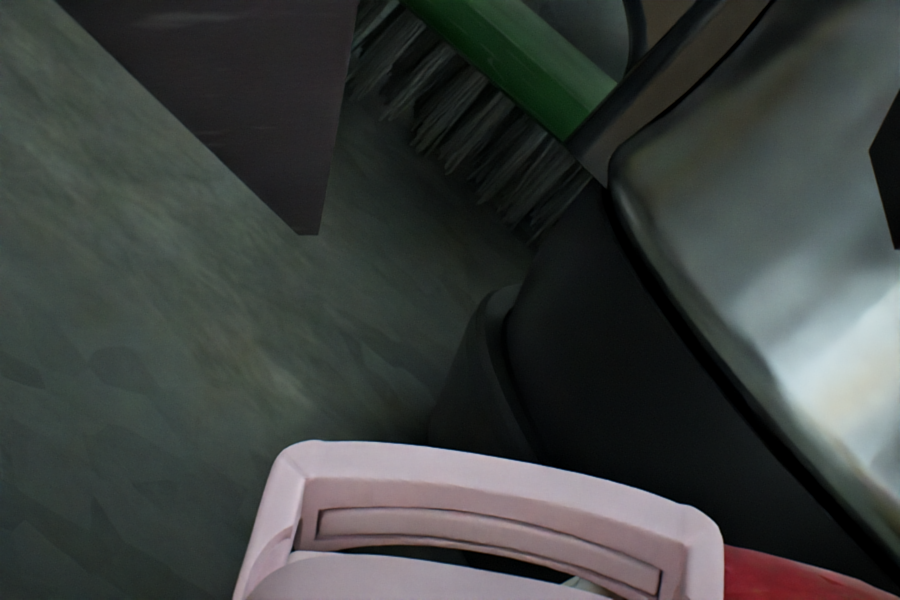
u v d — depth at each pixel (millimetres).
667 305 304
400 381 359
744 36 337
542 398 316
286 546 173
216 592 252
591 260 320
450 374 345
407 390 358
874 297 282
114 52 122
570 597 160
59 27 378
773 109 309
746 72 322
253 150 141
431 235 447
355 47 518
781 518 280
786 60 313
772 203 298
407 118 516
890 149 173
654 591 178
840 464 277
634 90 343
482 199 495
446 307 413
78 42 379
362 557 162
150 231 331
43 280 287
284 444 302
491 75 486
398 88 496
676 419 292
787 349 285
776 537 280
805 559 278
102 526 245
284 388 319
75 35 381
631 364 301
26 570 225
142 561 245
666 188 315
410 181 470
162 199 346
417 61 504
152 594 241
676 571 177
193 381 297
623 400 300
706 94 330
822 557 277
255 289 344
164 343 300
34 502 238
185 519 261
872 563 274
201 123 135
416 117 524
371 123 487
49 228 303
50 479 245
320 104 133
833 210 291
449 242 453
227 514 271
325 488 178
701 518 179
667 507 181
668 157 322
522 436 310
